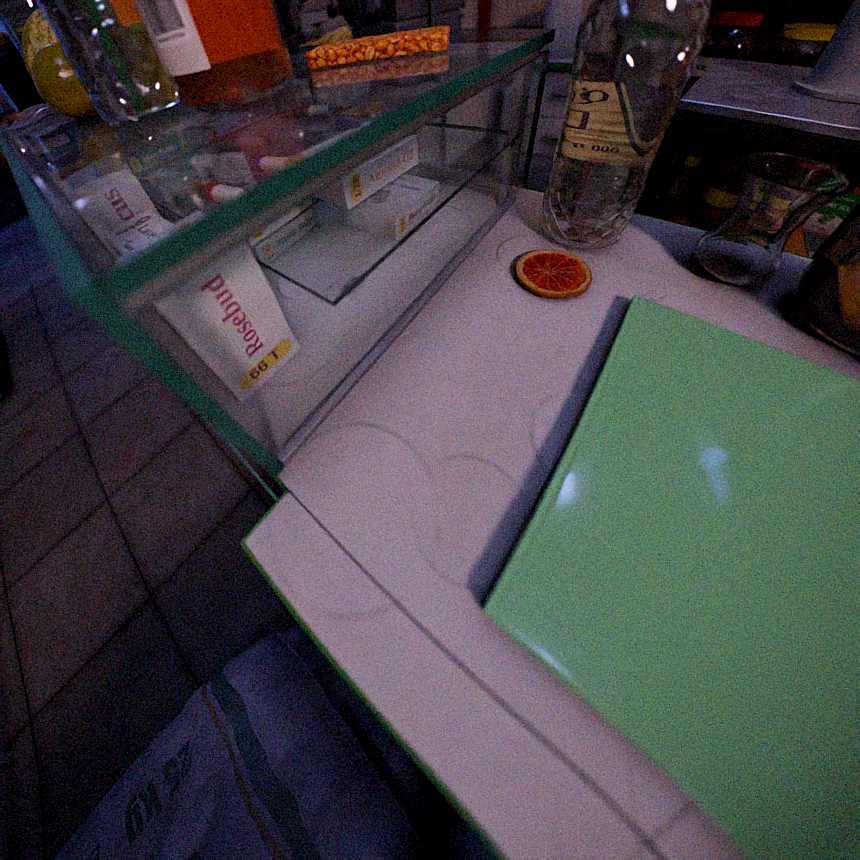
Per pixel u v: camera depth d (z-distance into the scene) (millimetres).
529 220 330
